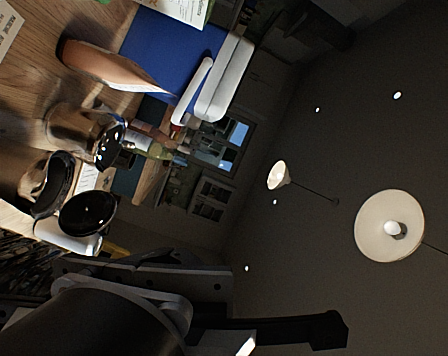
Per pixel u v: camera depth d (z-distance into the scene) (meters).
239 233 3.757
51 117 0.311
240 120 3.907
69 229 0.252
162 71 0.497
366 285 1.214
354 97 2.062
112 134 0.341
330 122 2.365
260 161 4.020
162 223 3.926
